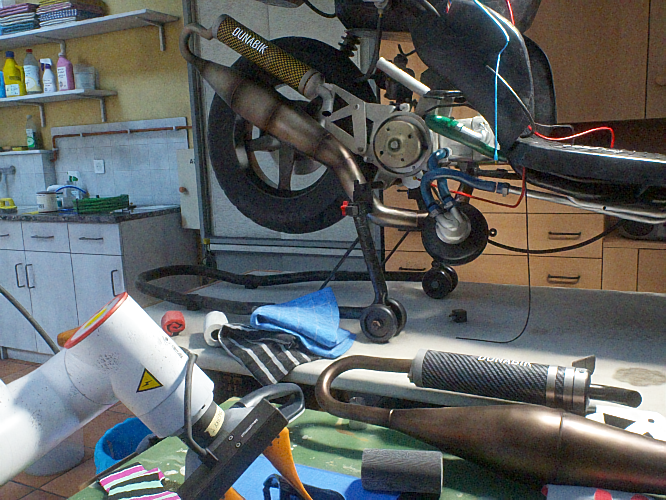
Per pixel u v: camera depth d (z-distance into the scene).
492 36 1.126
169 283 3.416
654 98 2.072
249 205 1.565
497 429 0.816
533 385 0.884
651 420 0.875
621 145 2.494
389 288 1.765
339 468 0.894
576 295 1.595
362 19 1.312
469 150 1.309
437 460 0.799
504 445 0.804
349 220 2.681
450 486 0.835
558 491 0.775
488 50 1.133
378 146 1.329
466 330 1.334
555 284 2.319
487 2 1.186
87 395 0.617
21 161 4.032
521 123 1.131
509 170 2.338
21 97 3.712
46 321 3.443
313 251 2.784
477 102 1.166
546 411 0.816
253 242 2.926
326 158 1.342
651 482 0.743
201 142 2.998
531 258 2.343
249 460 0.615
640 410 0.888
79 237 3.210
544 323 1.361
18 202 4.113
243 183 1.580
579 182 1.161
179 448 0.977
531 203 2.309
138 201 3.748
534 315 1.427
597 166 1.069
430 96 1.178
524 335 1.282
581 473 0.767
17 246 3.449
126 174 3.756
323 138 1.340
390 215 1.341
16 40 3.764
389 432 1.001
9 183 4.122
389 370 0.999
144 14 3.229
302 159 1.603
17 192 4.101
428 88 1.181
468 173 1.345
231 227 2.998
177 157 3.387
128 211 3.314
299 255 2.822
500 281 2.411
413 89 1.188
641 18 2.050
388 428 0.914
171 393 0.621
